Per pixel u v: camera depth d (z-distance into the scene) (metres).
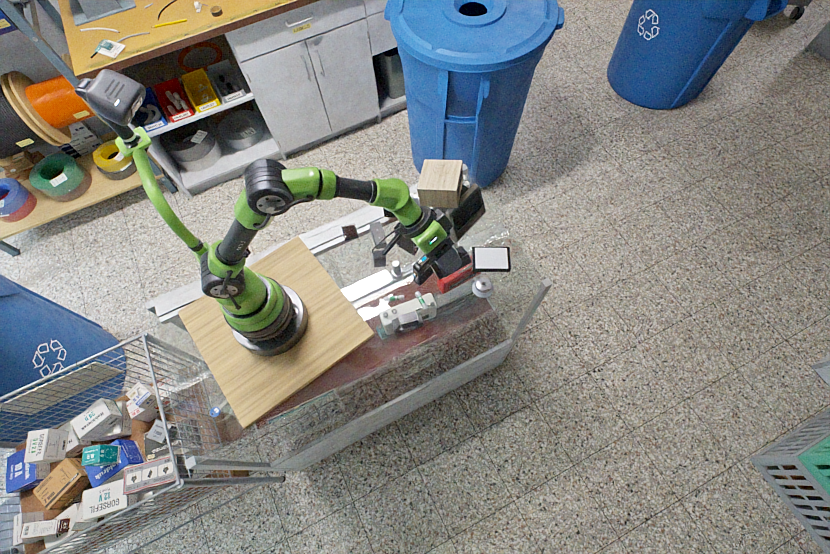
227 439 1.713
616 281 2.094
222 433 1.723
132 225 2.364
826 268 2.075
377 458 1.797
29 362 1.490
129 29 1.728
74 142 2.315
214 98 2.091
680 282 2.077
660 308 2.025
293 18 1.841
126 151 0.864
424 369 1.486
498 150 2.109
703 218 2.224
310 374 0.981
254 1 1.772
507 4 1.696
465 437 1.817
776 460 1.601
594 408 1.844
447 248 0.754
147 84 2.161
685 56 2.217
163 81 2.081
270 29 1.835
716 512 1.660
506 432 1.818
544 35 1.608
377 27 2.058
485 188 2.367
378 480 1.760
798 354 1.905
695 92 2.485
